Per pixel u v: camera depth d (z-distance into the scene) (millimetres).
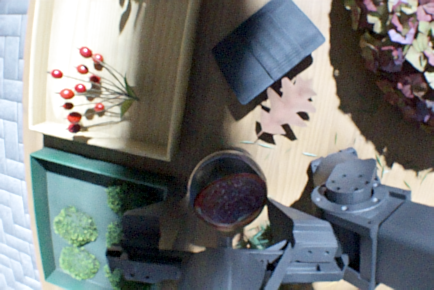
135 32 284
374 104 279
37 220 338
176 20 277
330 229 179
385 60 224
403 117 270
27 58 312
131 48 289
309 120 293
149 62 291
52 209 364
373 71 271
